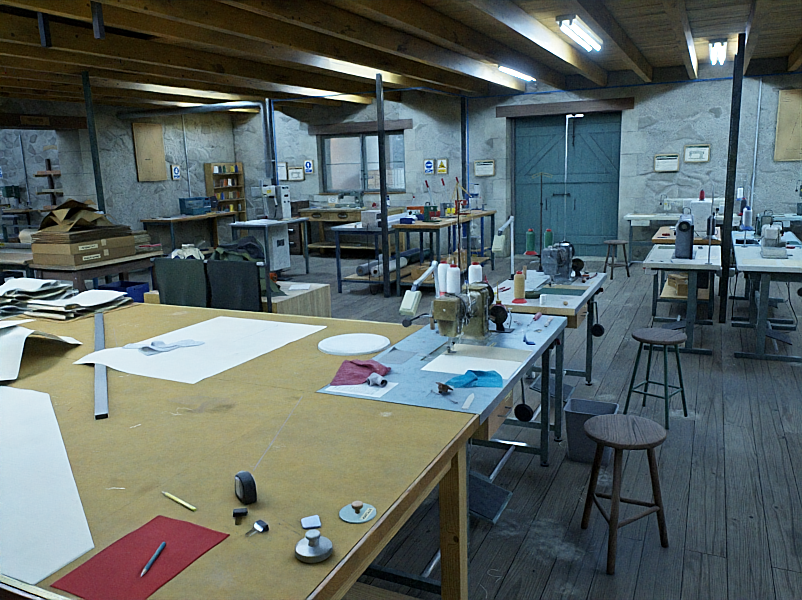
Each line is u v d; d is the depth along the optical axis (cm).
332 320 355.9
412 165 1153.4
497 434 402.1
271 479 177.3
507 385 246.3
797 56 783.1
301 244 1238.1
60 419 226.0
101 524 157.6
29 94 898.3
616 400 450.9
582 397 458.7
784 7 584.2
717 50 789.2
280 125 1252.8
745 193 925.4
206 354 298.0
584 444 357.3
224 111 1254.5
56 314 380.1
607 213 1068.0
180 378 265.5
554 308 368.8
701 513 306.2
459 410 221.5
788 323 631.7
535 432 403.0
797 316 659.2
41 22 428.6
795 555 272.1
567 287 422.3
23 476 183.9
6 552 146.9
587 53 806.5
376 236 945.4
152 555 144.0
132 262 652.0
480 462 365.7
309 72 881.8
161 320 370.2
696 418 415.6
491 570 269.3
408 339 312.4
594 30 554.8
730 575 260.8
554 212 1104.1
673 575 262.0
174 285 485.2
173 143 1161.1
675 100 958.1
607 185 1059.5
